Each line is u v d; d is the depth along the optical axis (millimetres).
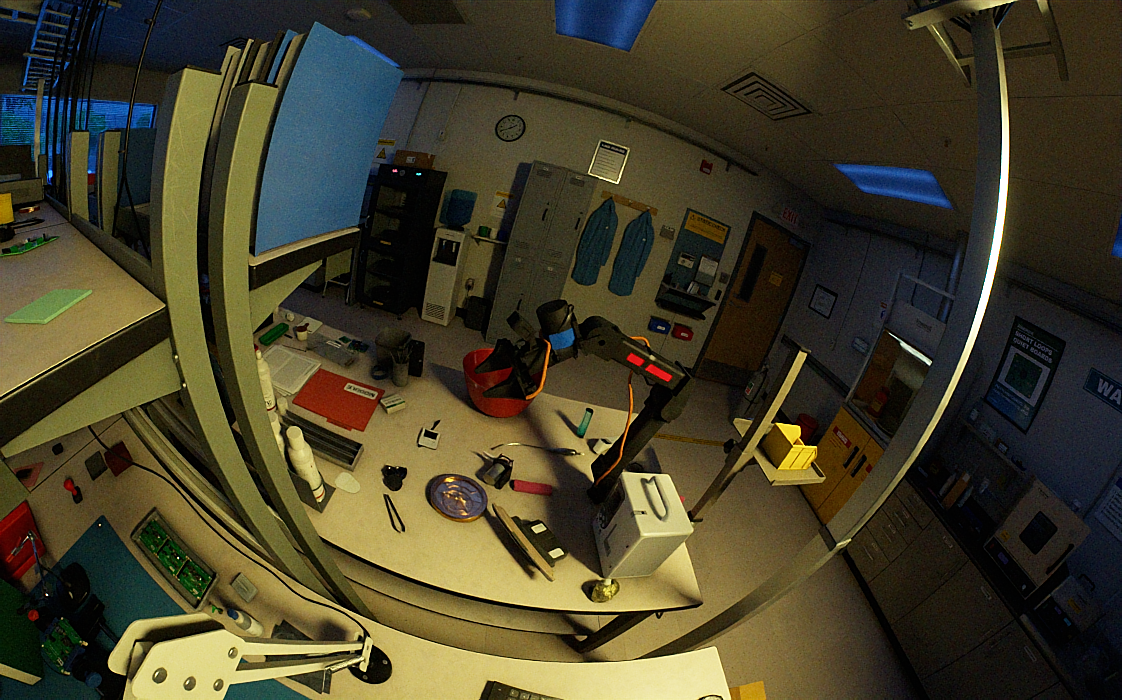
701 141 3148
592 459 1061
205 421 158
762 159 3042
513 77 2759
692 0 902
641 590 613
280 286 324
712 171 3280
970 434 1048
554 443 1081
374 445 765
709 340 4000
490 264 3510
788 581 427
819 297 3486
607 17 1298
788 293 3852
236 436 404
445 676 278
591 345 668
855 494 386
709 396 3769
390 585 779
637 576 645
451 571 528
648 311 3824
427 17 1342
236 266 203
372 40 1606
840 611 1029
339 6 886
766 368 3066
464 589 497
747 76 1470
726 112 2245
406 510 629
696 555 1589
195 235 124
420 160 2635
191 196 103
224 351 213
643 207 3385
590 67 2210
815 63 943
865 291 2703
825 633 891
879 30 438
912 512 1081
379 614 730
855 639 765
